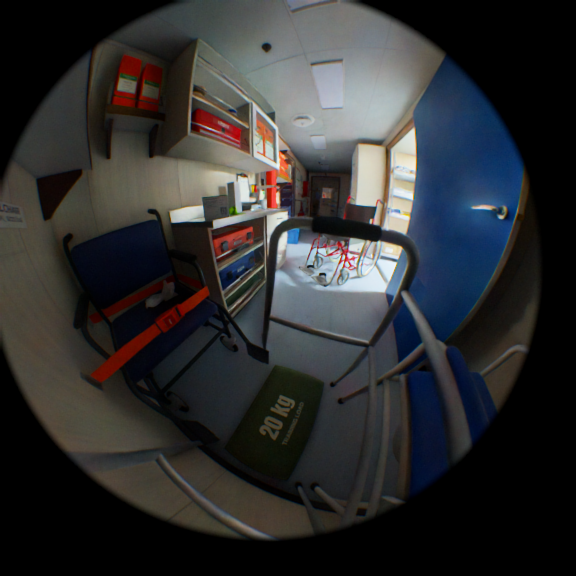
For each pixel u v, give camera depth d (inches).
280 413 14.22
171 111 15.18
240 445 9.23
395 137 32.26
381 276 58.86
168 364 23.87
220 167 41.15
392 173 54.26
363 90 17.32
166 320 14.25
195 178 33.99
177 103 13.67
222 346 31.34
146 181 21.59
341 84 17.99
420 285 21.80
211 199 26.10
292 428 11.64
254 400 17.43
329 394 18.68
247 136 32.37
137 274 18.40
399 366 7.84
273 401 16.34
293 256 86.41
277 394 17.56
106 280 12.99
